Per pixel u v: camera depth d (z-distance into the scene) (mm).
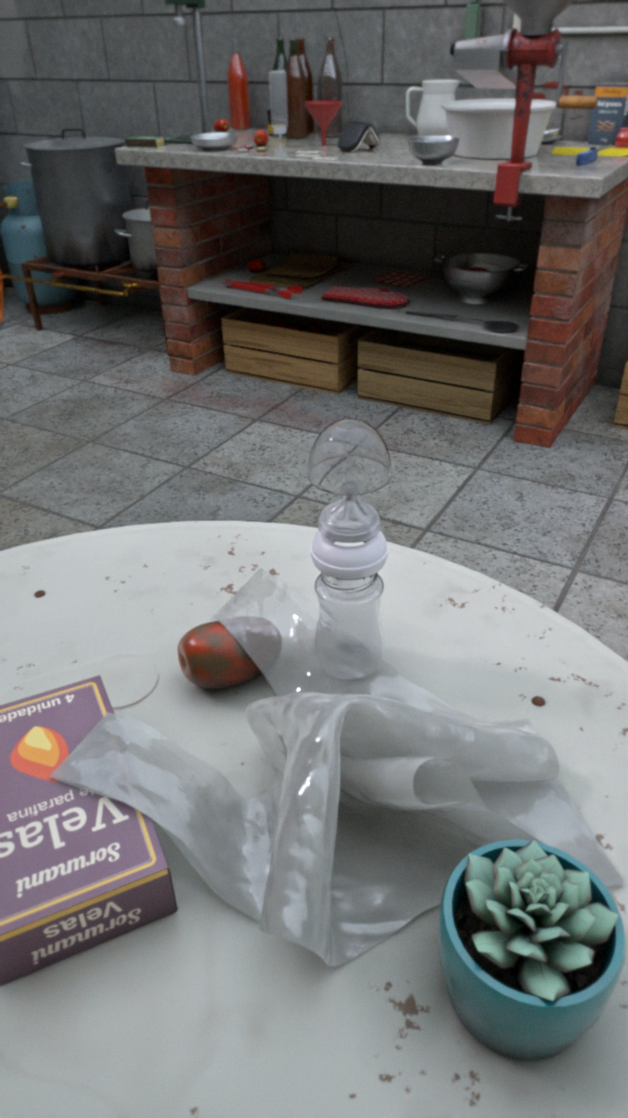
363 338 2749
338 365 2834
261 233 3211
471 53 1974
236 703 569
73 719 501
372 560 524
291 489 2307
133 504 2257
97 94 3345
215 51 3002
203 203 2850
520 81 1980
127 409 2817
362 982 401
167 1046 378
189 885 448
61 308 3788
